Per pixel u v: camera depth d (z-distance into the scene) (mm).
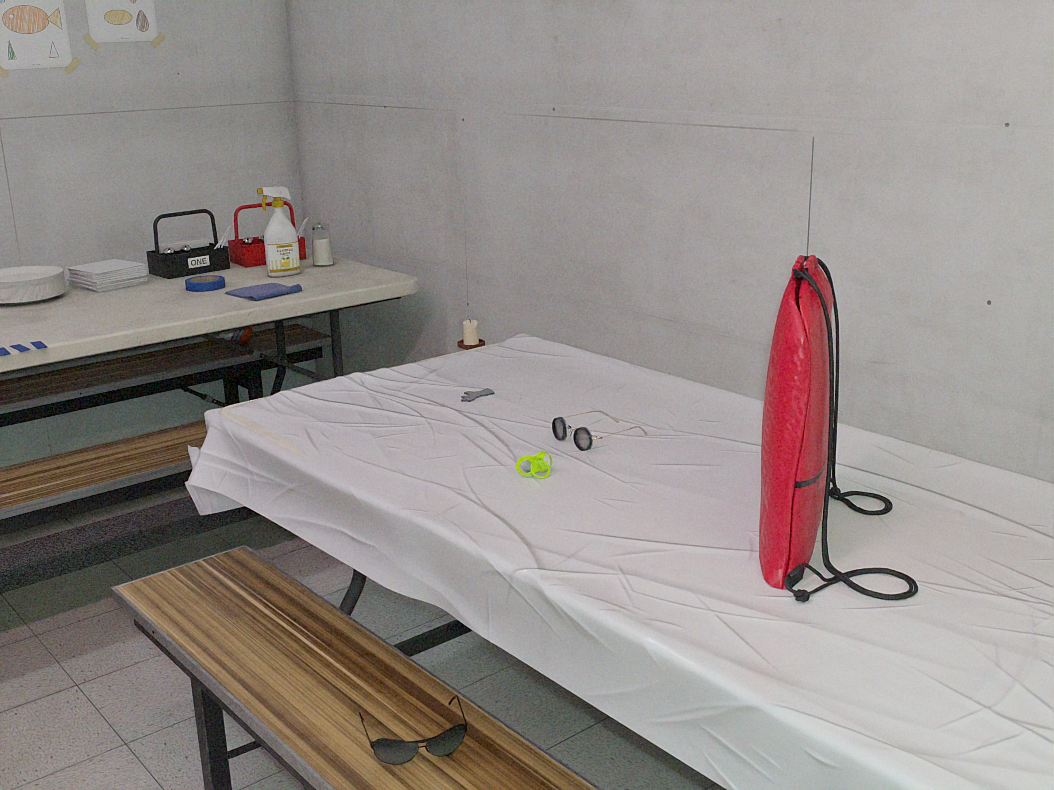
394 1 3351
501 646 1566
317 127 3852
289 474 1968
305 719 1715
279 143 3941
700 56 2500
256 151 3893
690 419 2074
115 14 3497
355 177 3729
